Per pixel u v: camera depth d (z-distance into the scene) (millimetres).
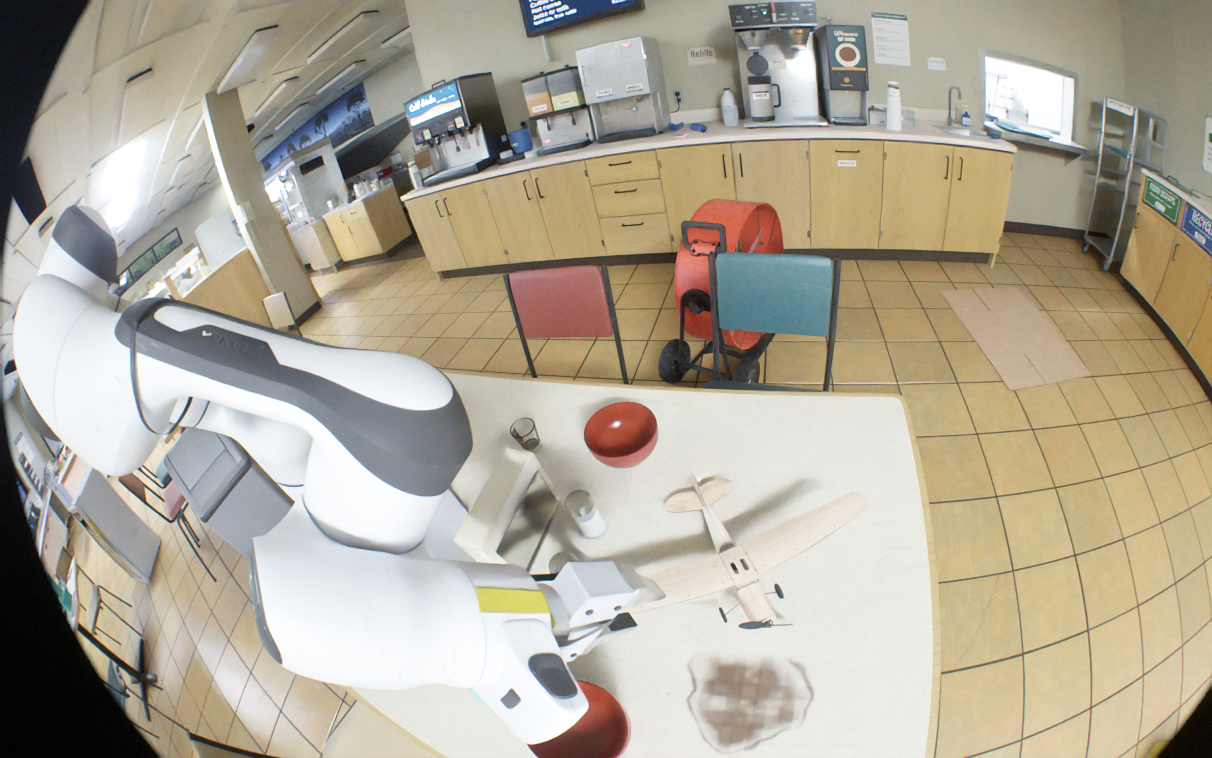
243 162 2490
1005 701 488
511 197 2772
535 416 784
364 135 5813
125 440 75
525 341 1321
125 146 1003
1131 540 621
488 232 3002
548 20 2372
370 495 173
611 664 389
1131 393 1093
